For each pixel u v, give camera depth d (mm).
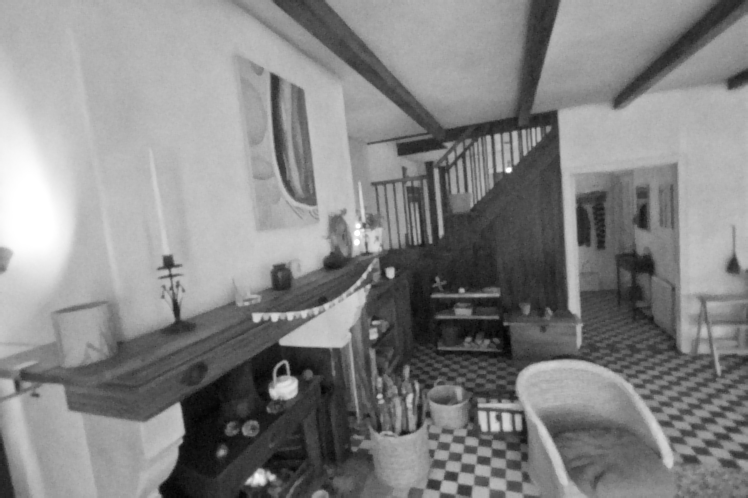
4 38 1006
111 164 985
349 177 2475
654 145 3738
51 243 1050
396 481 2398
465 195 4385
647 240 4921
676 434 2637
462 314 4357
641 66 2831
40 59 966
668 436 2624
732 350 3356
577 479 1715
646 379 3421
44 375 818
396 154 6085
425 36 1964
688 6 1930
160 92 1140
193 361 1120
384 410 2395
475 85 2878
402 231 6139
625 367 3688
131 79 1053
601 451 1833
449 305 4706
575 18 1935
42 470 1224
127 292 1004
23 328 1155
